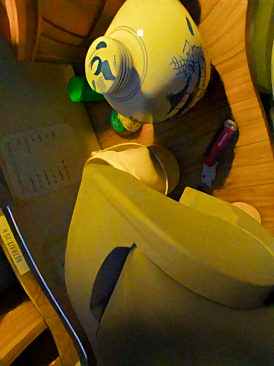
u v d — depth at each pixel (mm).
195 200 141
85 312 93
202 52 280
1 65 518
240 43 327
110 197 77
